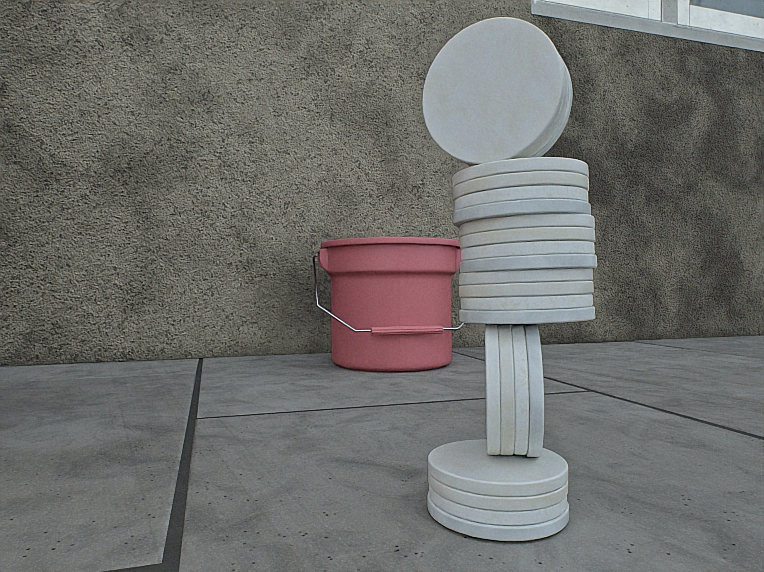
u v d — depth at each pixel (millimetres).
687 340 1623
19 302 1148
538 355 377
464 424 662
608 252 1589
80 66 1182
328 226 1343
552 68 363
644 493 443
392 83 1393
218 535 370
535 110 369
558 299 380
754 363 1159
